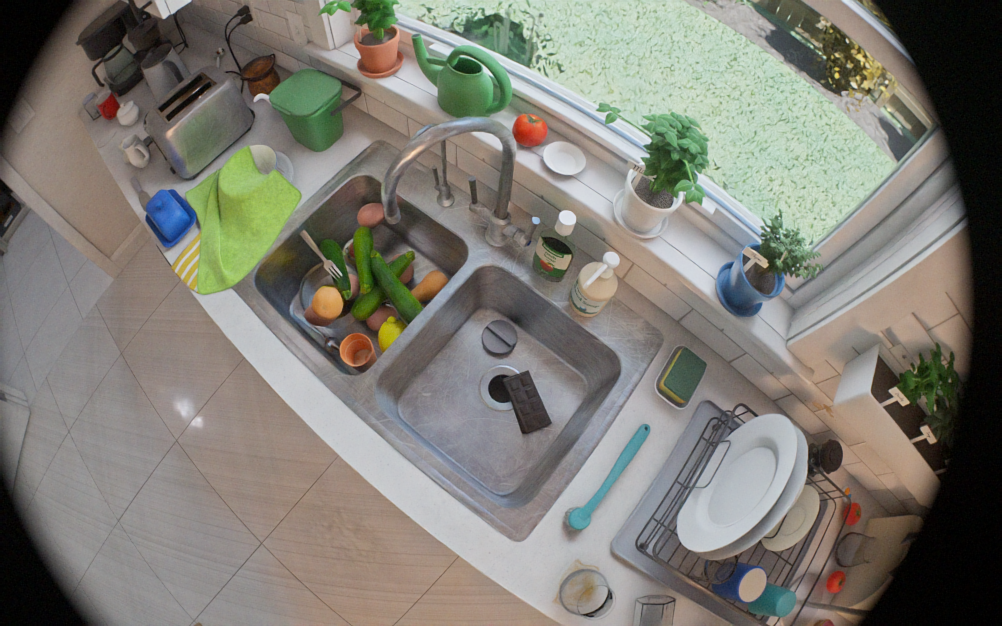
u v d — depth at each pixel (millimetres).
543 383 1025
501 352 1024
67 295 1841
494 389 1144
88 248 1613
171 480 1528
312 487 1572
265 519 1506
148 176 1022
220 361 1749
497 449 965
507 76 725
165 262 1930
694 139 564
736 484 614
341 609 1382
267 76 1071
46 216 1279
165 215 895
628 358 852
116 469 1511
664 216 670
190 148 925
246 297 880
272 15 961
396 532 1521
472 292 992
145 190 1002
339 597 1402
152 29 977
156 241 937
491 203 983
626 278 902
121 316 1808
